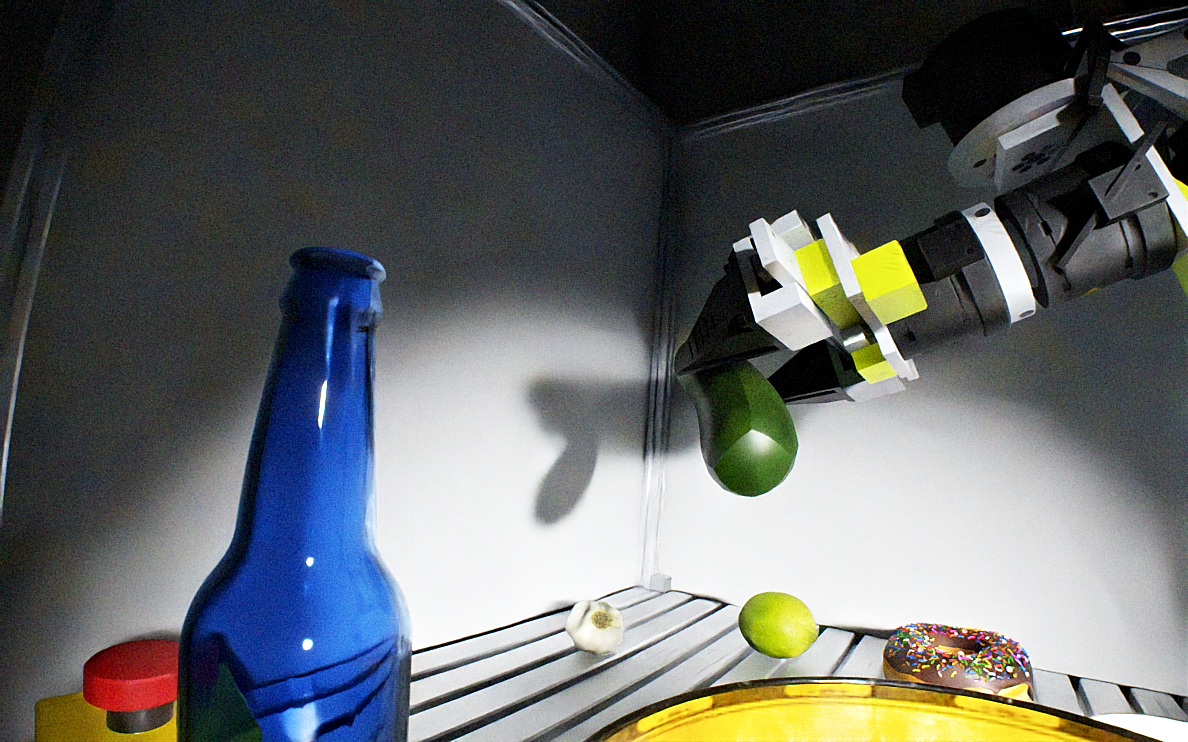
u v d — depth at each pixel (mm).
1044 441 408
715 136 660
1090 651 361
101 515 237
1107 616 358
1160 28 362
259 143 300
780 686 171
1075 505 386
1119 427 373
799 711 169
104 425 239
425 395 401
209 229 280
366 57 355
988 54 201
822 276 210
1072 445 393
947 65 215
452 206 420
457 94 421
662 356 645
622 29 887
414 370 394
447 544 415
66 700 172
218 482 284
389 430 377
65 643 219
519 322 480
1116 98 172
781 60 771
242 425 296
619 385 600
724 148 650
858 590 488
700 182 666
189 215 271
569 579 531
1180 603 329
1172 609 332
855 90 532
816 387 307
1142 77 165
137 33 243
